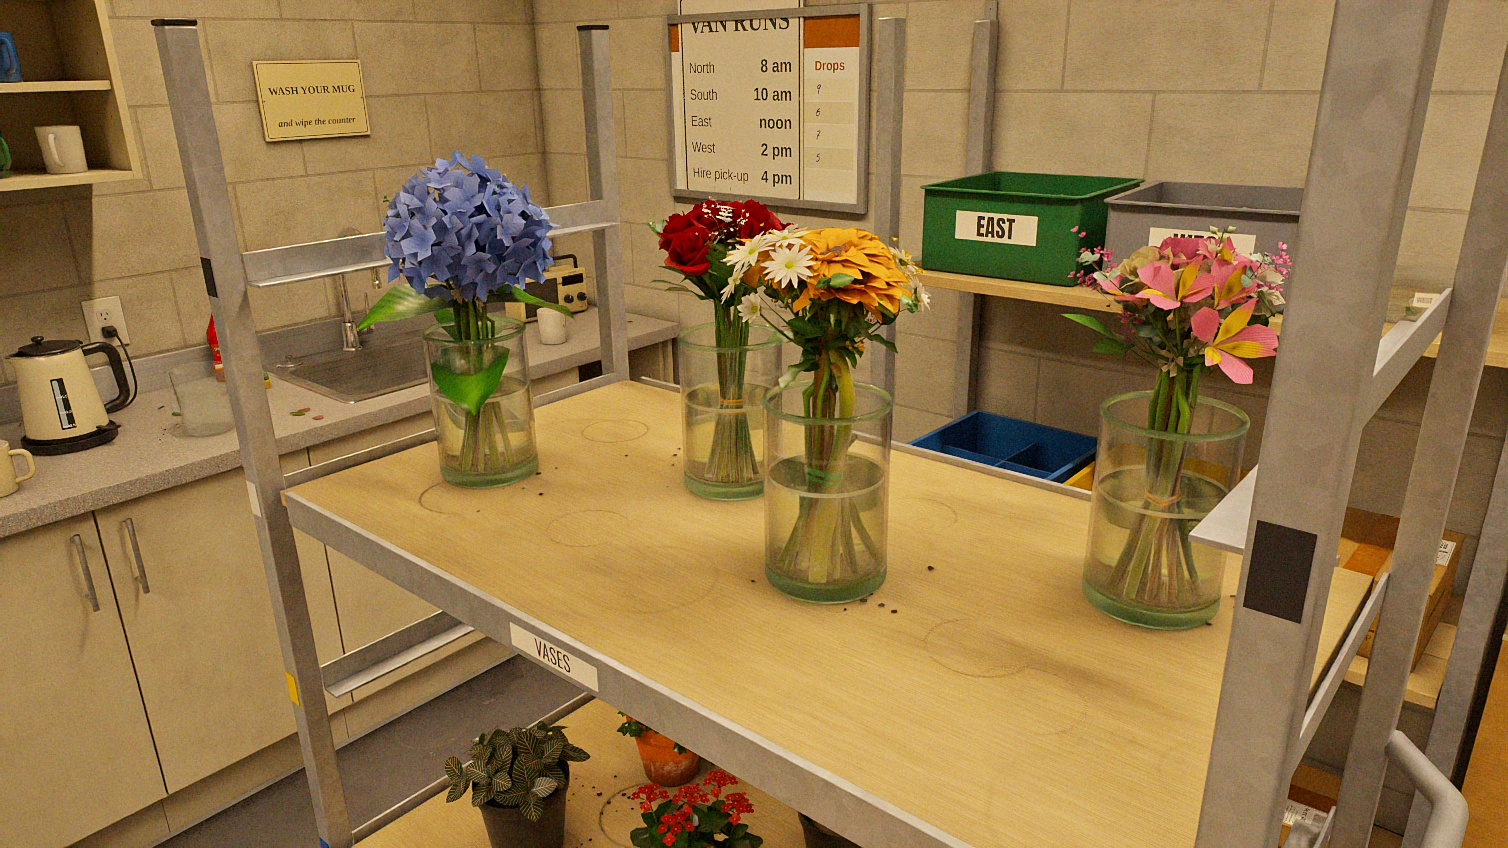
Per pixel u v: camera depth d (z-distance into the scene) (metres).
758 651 0.799
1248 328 0.703
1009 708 0.723
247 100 2.628
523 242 1.022
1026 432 2.417
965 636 0.813
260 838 2.343
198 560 2.202
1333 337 0.375
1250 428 2.125
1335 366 0.378
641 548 0.972
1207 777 0.458
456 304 1.091
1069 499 1.059
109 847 2.251
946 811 0.625
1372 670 0.904
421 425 2.558
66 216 2.378
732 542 0.980
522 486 1.120
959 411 2.535
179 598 2.188
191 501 2.164
